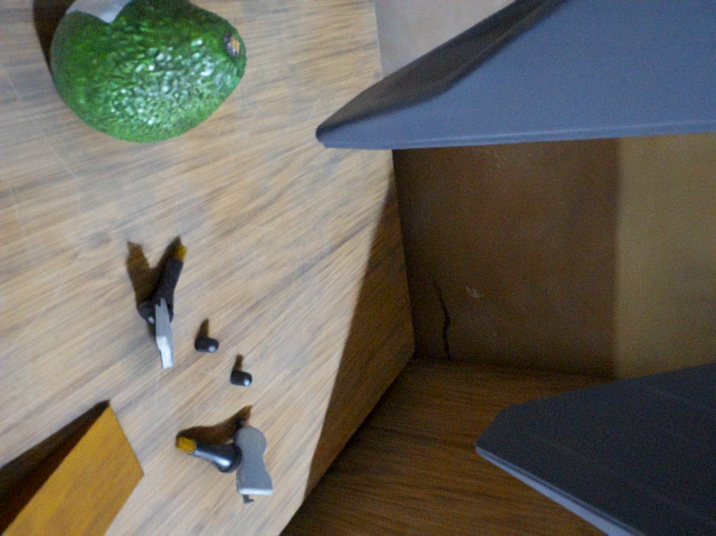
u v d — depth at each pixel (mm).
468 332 723
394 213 640
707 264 575
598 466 115
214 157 390
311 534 521
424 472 571
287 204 466
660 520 103
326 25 499
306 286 496
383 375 640
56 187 293
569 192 604
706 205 555
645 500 107
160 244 354
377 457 600
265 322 450
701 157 541
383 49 628
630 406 121
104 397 326
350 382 575
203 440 397
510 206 637
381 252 618
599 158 579
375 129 78
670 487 107
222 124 395
